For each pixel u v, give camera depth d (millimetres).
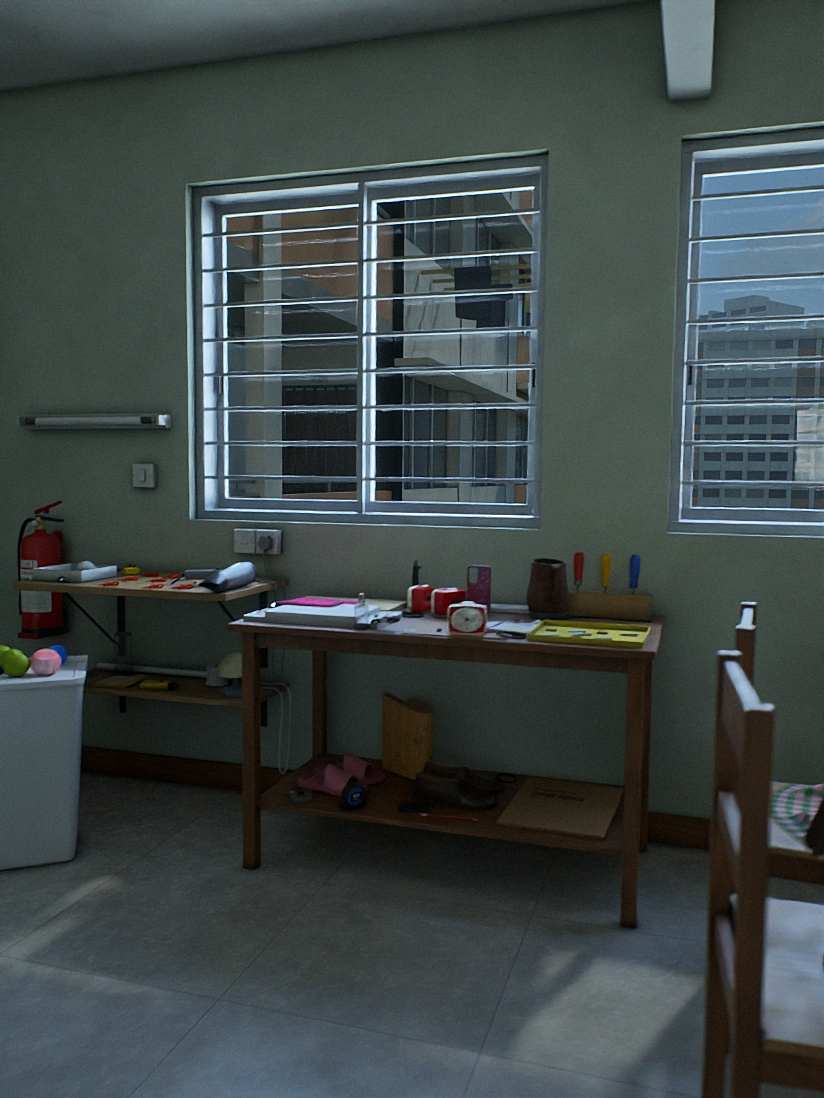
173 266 3236
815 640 2698
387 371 3086
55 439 3442
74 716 2647
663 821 2861
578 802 2648
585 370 2836
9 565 3551
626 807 2313
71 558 3463
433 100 2912
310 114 3039
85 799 3213
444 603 2728
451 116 2899
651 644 2327
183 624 3339
